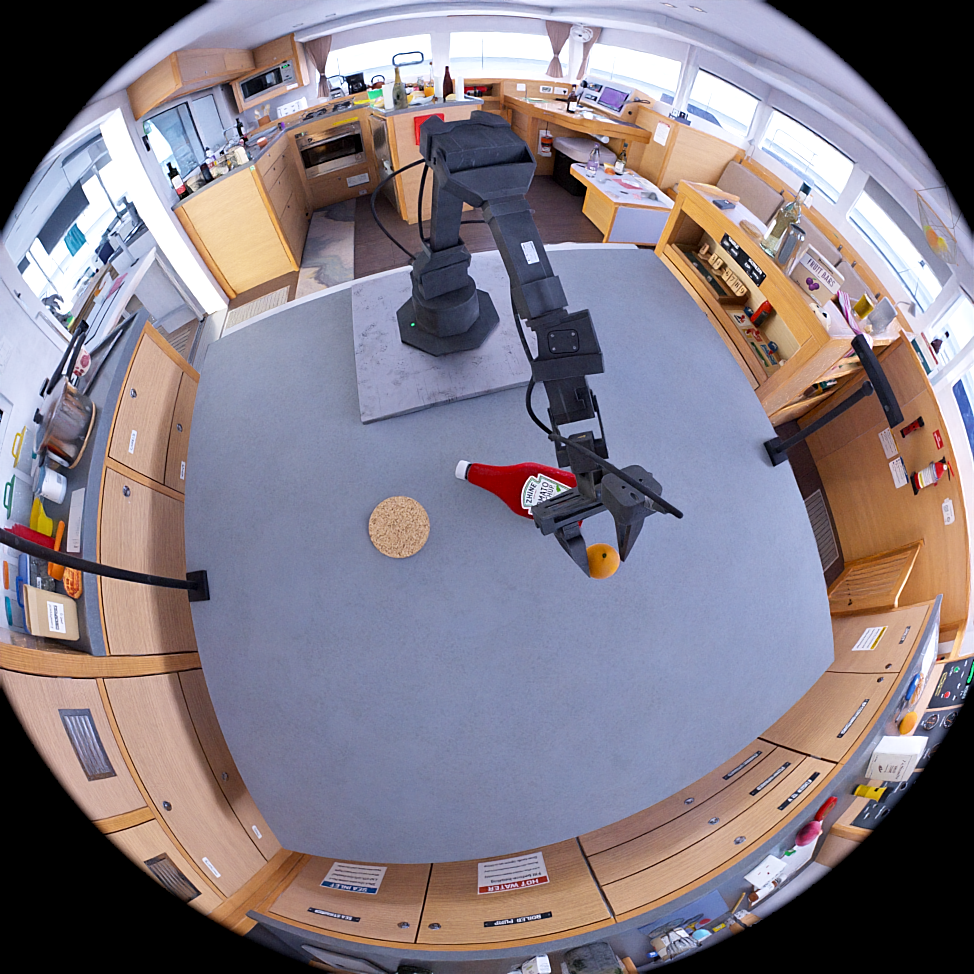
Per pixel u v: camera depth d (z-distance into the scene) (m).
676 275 1.023
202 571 0.459
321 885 0.225
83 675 0.163
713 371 0.649
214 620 0.438
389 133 1.280
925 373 0.469
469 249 1.889
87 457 0.373
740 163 1.457
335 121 1.477
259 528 0.508
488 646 0.455
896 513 0.764
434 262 0.486
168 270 1.242
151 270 1.195
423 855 0.285
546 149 2.067
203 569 0.472
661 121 1.396
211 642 0.421
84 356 0.442
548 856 0.386
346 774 0.355
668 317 0.704
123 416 0.484
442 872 0.358
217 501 0.522
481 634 0.461
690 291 0.986
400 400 0.584
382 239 1.956
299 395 0.607
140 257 1.017
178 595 0.568
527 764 0.378
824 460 1.309
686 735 0.379
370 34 1.042
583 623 0.467
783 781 0.273
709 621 0.458
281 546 0.499
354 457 0.560
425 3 0.695
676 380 0.633
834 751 0.225
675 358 0.655
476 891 0.278
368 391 0.591
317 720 0.392
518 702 0.421
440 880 0.324
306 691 0.411
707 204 0.708
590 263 0.766
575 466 0.346
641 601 0.477
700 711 0.395
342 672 0.429
